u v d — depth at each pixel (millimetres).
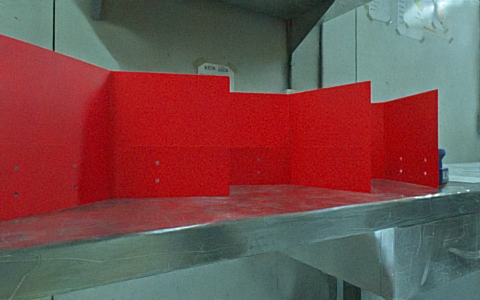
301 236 365
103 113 440
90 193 417
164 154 466
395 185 632
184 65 973
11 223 305
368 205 424
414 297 1082
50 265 240
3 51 312
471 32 1868
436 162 588
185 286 971
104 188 441
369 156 516
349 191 542
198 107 477
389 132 733
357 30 1369
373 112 763
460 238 559
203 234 304
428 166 609
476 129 1892
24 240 249
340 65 1316
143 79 463
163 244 284
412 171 653
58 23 804
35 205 344
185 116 474
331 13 1113
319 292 1249
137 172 459
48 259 239
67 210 370
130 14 893
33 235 263
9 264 227
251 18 1097
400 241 472
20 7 764
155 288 924
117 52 875
